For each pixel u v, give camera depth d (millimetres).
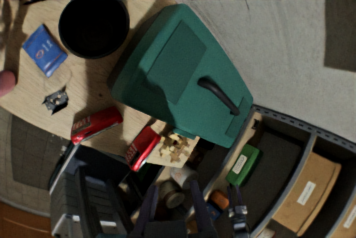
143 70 176
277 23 214
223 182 756
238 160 729
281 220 397
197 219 115
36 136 753
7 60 131
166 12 188
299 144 724
